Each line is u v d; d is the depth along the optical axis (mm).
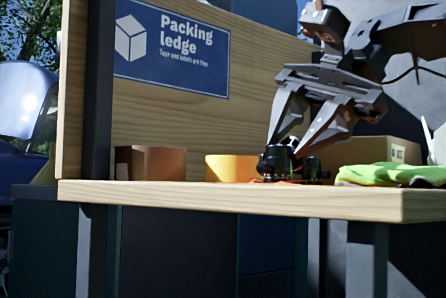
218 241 1568
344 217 525
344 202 525
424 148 1218
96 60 821
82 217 817
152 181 704
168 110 963
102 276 817
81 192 773
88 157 818
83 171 823
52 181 1571
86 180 773
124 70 893
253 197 591
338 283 1325
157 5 949
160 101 950
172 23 974
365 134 1306
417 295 1207
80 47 833
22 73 4580
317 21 665
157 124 944
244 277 1778
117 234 1307
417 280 1209
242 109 1113
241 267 1768
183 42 993
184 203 652
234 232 1620
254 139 1140
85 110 830
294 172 979
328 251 1346
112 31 839
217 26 1062
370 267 537
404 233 1234
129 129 899
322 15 664
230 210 610
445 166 803
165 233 1419
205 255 1528
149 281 1377
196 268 1500
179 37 986
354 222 551
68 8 821
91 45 831
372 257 537
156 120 942
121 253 1314
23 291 1528
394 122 1264
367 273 539
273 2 1924
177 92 980
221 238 1578
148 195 690
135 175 775
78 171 826
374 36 753
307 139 678
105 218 823
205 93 1033
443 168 785
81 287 808
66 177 810
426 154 1215
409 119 1243
